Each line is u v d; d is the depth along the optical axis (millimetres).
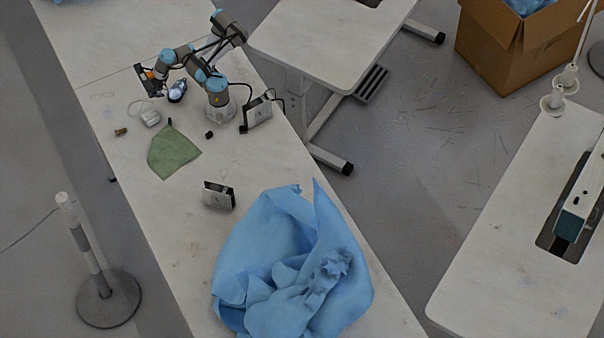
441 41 4960
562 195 3536
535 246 3414
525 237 3437
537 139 3689
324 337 2995
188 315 3299
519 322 3245
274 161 3667
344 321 3000
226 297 3161
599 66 4830
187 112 3821
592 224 3460
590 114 3751
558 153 3647
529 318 3252
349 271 3070
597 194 3245
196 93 3877
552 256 3389
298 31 4058
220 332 3258
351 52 3979
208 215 3534
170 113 3821
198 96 3867
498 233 3450
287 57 3974
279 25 4082
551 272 3352
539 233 3445
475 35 4699
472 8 4530
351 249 3090
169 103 3851
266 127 3764
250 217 3376
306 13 4118
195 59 3543
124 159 3695
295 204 3298
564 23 4437
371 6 4130
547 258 3385
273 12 4127
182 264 3417
